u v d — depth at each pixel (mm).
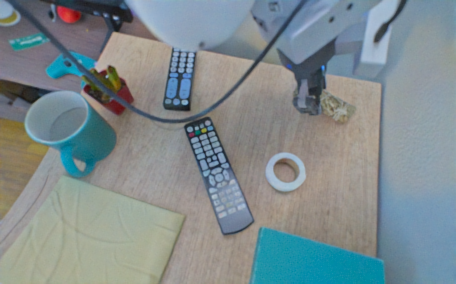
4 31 807
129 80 475
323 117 439
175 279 349
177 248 363
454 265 262
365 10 238
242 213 356
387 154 400
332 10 221
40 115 358
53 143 325
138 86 470
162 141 427
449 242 268
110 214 373
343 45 299
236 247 362
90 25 822
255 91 462
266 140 425
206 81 472
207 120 425
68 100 372
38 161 1202
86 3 721
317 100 382
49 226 368
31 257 354
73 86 735
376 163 406
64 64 718
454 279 262
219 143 405
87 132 344
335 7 220
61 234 364
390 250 343
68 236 363
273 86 465
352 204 383
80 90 730
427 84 352
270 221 375
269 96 457
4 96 973
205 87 467
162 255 349
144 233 361
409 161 345
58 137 392
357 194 388
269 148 419
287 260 293
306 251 297
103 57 496
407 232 320
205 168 385
